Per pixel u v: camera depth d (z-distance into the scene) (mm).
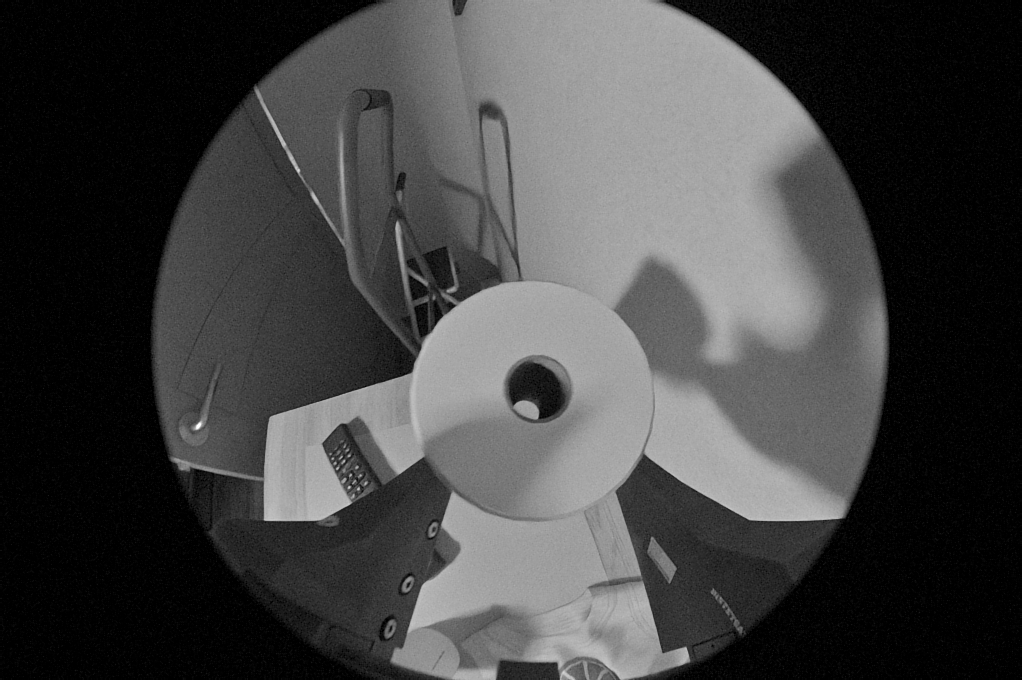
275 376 425
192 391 186
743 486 100
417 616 147
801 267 54
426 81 520
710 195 86
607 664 98
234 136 247
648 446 230
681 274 130
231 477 885
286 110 373
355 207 219
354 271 268
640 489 60
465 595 165
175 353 164
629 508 65
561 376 64
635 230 160
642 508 57
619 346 64
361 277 280
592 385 60
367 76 427
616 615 136
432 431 54
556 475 51
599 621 135
